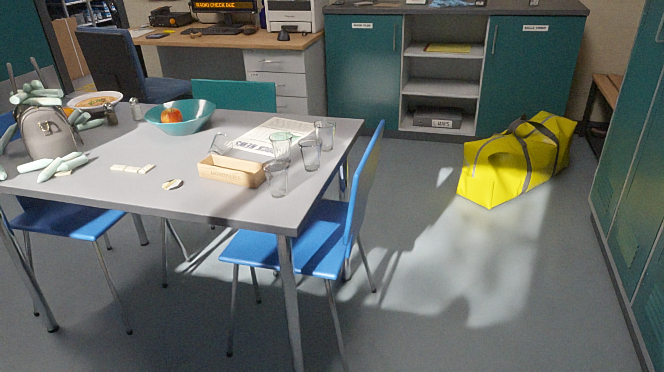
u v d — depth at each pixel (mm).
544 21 2591
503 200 2419
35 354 1693
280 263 1220
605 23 2848
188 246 2242
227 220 1123
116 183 1306
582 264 2008
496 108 2912
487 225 2295
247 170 1314
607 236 1930
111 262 2156
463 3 2766
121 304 1718
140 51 3563
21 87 4010
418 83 3222
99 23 8321
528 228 2259
